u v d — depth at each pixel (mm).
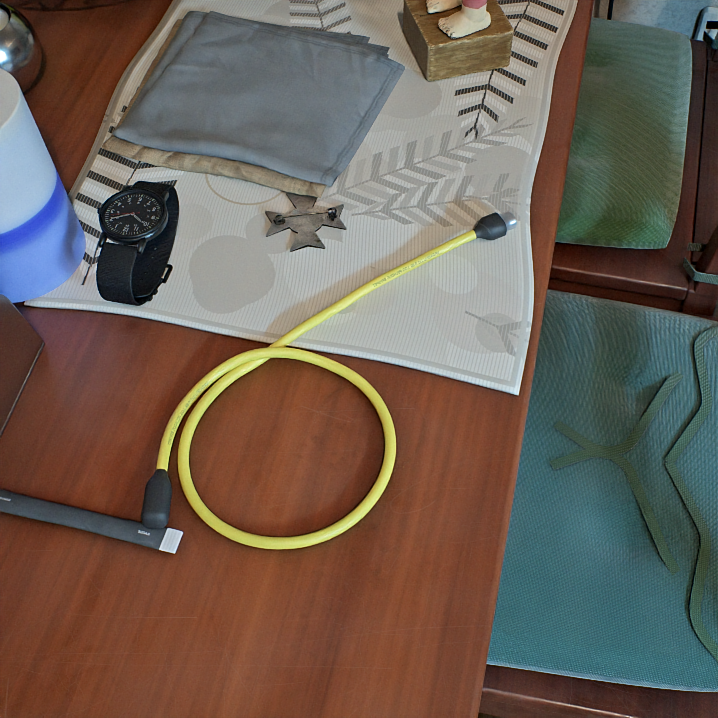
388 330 569
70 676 461
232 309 581
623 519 785
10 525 507
